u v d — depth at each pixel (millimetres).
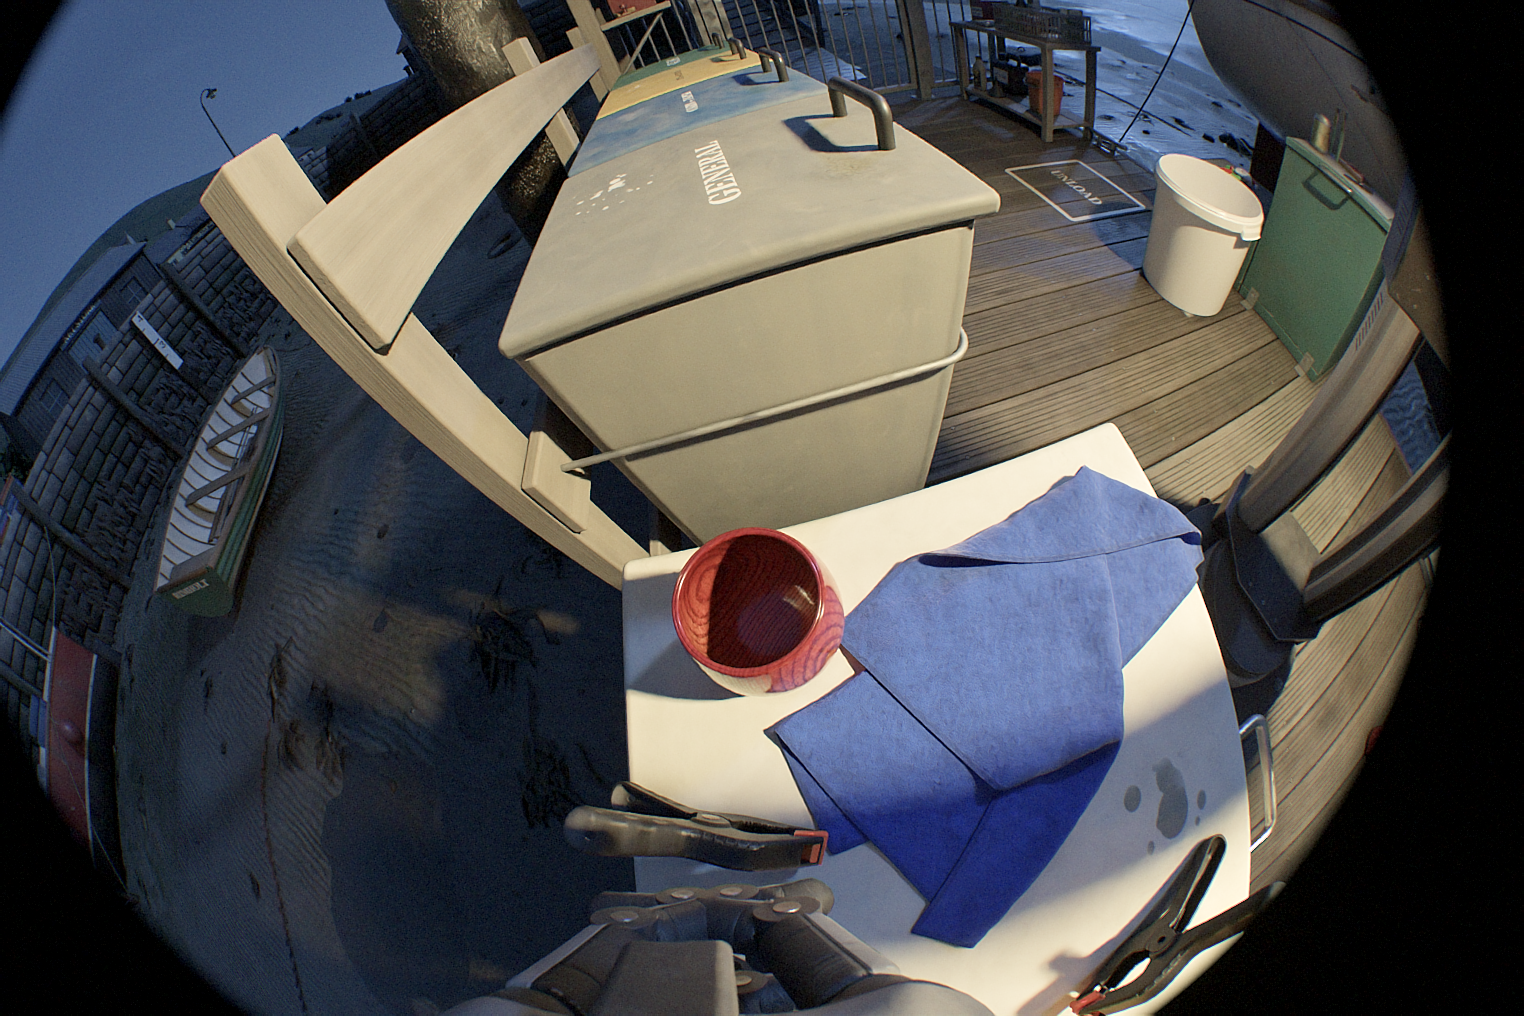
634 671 325
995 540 280
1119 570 232
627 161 502
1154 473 652
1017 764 182
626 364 350
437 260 321
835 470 507
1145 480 260
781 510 572
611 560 529
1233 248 566
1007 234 1237
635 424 409
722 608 316
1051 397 864
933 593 285
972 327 1066
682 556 379
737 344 345
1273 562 313
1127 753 153
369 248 246
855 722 249
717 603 314
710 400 392
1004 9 1288
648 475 477
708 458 462
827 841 202
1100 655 201
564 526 453
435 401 313
